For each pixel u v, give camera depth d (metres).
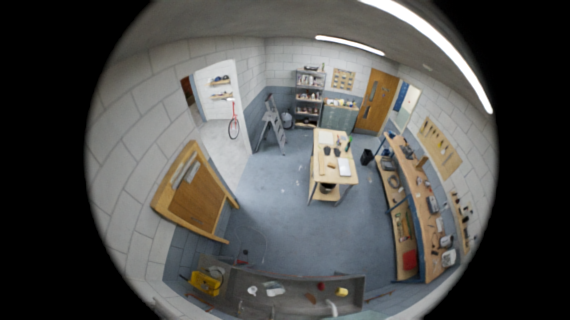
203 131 3.651
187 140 1.002
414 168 1.644
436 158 1.296
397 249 1.308
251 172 2.657
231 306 0.523
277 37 2.224
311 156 2.742
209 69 2.808
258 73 2.532
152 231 0.496
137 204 0.415
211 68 2.791
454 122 0.853
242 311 0.503
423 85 1.456
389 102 2.765
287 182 2.528
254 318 0.451
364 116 3.465
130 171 0.387
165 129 0.710
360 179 2.587
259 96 2.902
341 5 0.291
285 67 2.798
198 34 0.593
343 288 0.802
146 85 0.412
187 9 0.158
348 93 3.064
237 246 1.632
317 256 1.587
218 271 0.763
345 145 2.026
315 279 0.829
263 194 2.329
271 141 3.334
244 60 1.776
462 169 0.701
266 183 2.494
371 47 1.331
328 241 1.753
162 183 0.663
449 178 0.959
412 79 1.751
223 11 0.321
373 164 2.886
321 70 2.701
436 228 0.853
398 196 2.019
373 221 1.923
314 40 2.205
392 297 0.555
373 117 3.220
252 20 0.624
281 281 0.898
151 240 0.454
